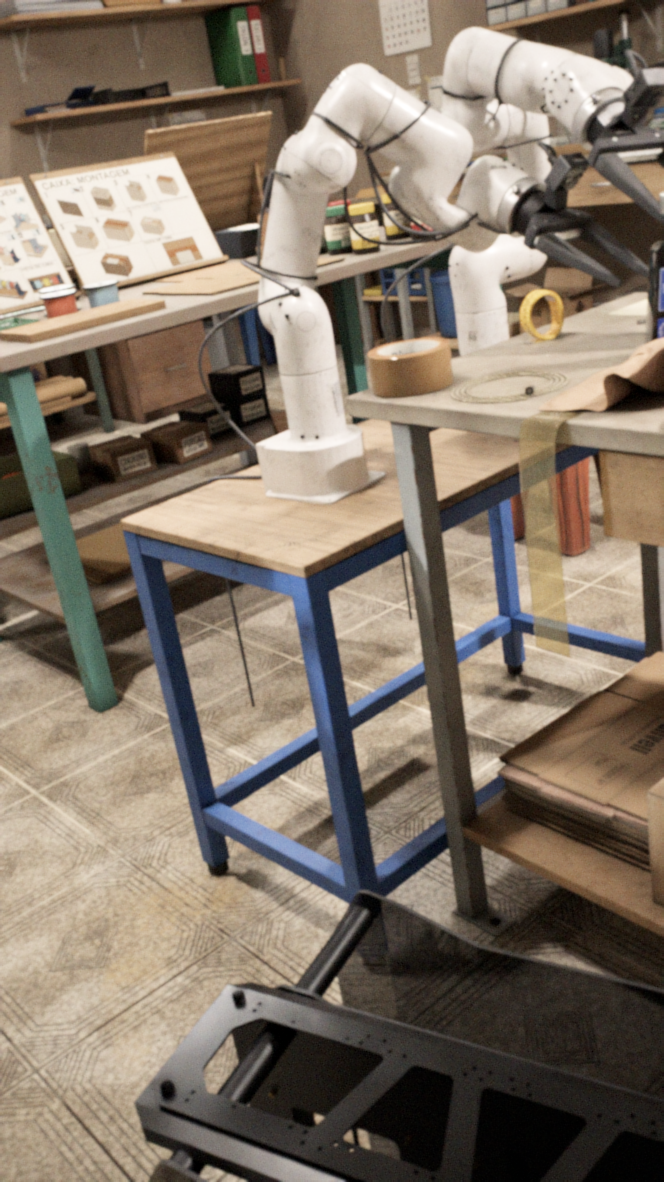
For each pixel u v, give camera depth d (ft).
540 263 5.806
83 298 9.141
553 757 5.105
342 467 5.080
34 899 6.138
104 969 5.521
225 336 12.874
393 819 6.300
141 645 9.065
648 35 13.724
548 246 4.655
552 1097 2.400
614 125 4.550
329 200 18.016
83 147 16.904
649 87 4.356
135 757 7.400
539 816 5.111
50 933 5.846
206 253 9.835
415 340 4.531
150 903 5.944
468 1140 2.335
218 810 5.844
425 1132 2.713
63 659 9.049
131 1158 4.471
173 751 7.394
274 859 5.499
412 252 8.948
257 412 12.354
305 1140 2.397
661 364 3.705
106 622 9.630
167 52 17.480
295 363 4.950
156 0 16.421
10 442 16.651
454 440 5.689
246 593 9.745
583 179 12.841
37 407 7.266
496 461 5.255
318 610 4.490
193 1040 2.710
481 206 4.921
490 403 4.049
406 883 5.764
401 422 4.302
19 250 8.921
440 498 4.890
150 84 17.402
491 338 5.748
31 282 8.904
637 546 9.361
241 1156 2.410
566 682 7.430
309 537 4.689
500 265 5.648
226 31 17.463
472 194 4.933
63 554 7.604
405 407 4.251
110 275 9.287
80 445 11.453
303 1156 2.361
